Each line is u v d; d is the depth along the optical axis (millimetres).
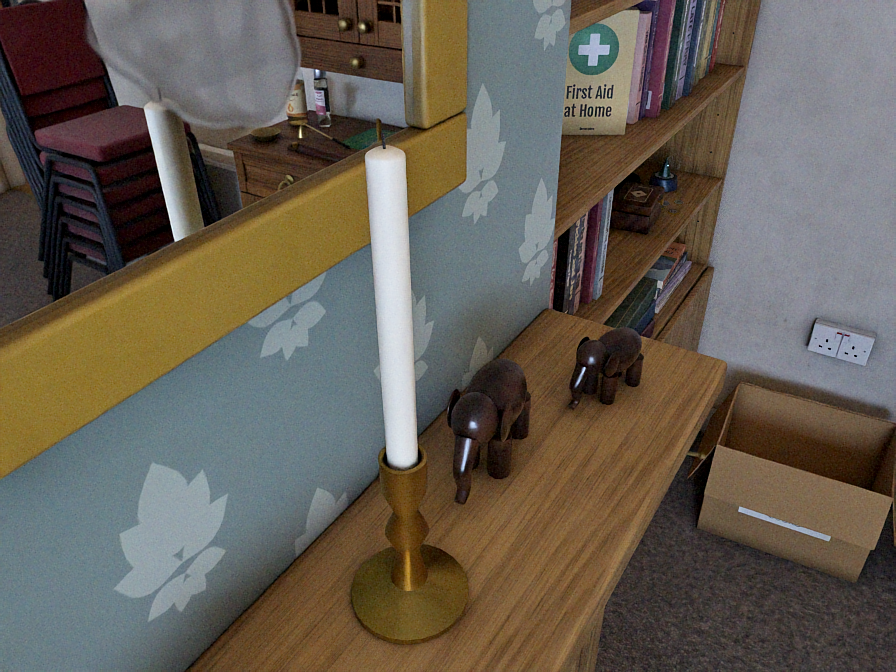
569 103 1385
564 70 787
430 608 560
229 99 403
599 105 1385
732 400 2079
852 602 1888
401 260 417
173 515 482
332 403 599
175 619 513
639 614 1868
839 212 1905
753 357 2222
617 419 755
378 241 410
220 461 505
